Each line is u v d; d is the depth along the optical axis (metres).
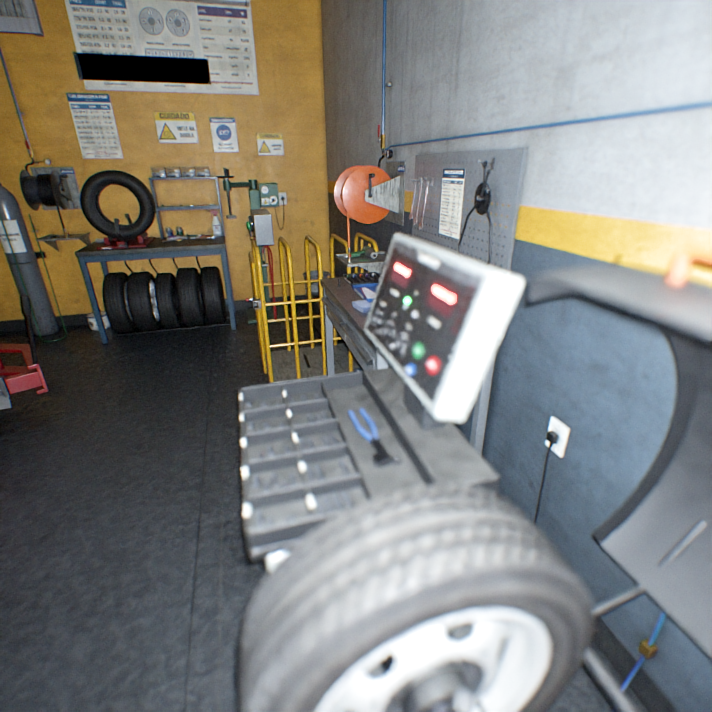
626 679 1.316
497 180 1.617
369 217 2.634
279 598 0.612
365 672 0.861
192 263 4.470
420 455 0.955
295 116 4.186
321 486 0.899
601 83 1.145
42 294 4.025
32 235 3.982
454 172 1.914
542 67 1.345
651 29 0.997
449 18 1.832
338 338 3.185
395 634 0.543
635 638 1.264
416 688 0.647
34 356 2.561
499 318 0.746
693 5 0.905
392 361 1.016
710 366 0.813
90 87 3.664
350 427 1.147
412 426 1.061
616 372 1.213
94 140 3.820
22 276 3.878
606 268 0.604
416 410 1.067
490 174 1.656
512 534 0.629
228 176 3.955
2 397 2.533
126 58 3.653
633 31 1.041
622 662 1.324
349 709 0.652
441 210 2.078
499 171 1.599
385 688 0.629
